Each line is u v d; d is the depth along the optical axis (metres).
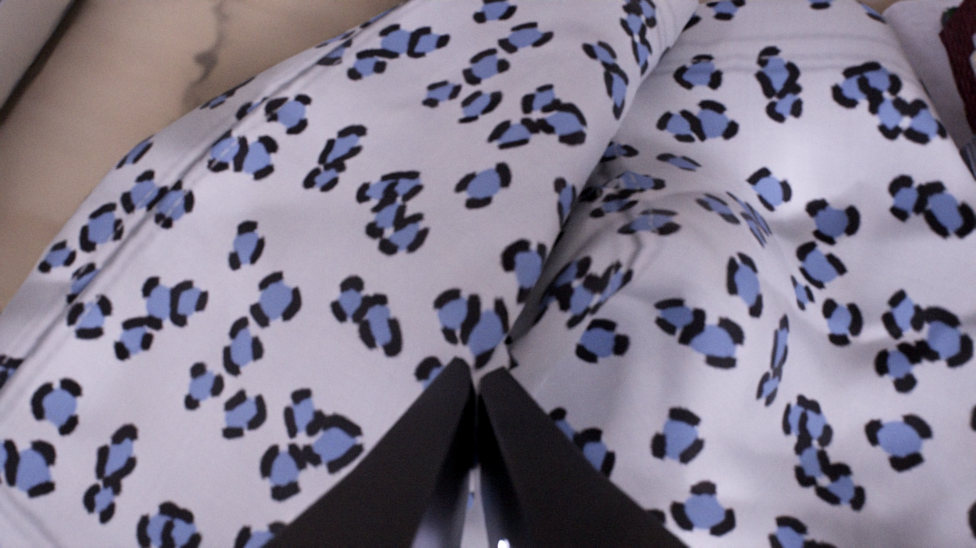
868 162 0.160
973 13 0.159
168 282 0.158
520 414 0.102
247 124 0.166
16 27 0.184
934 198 0.149
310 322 0.141
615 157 0.169
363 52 0.172
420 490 0.085
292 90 0.169
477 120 0.150
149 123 0.194
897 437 0.150
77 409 0.155
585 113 0.146
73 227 0.167
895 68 0.158
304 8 0.203
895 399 0.153
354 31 0.177
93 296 0.159
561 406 0.147
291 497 0.135
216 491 0.140
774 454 0.147
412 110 0.160
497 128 0.145
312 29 0.201
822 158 0.168
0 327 0.161
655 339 0.141
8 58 0.184
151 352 0.155
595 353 0.146
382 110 0.162
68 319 0.158
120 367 0.156
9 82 0.187
